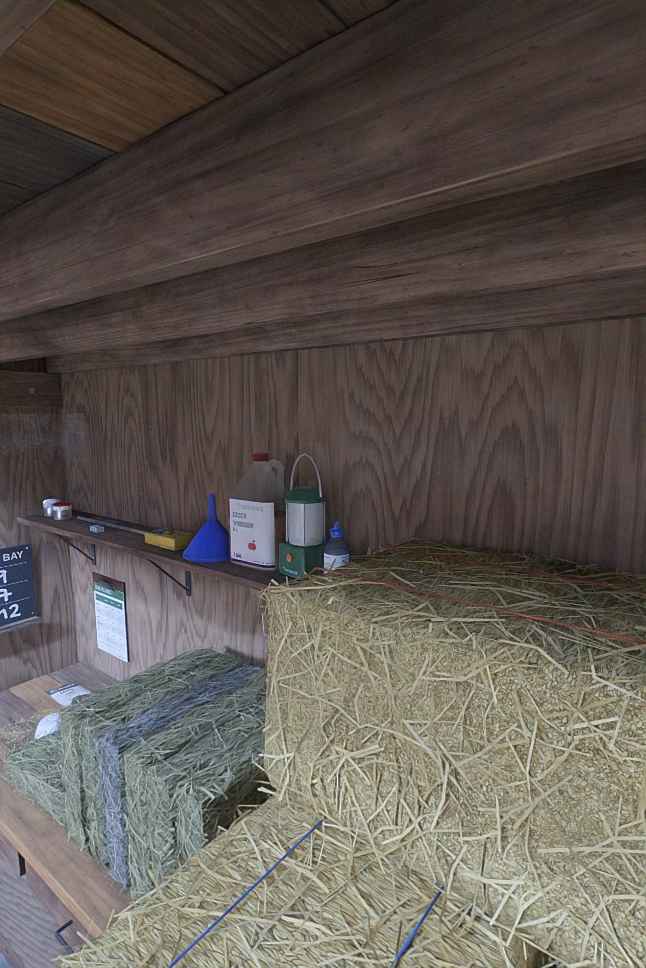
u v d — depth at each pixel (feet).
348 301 2.700
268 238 1.617
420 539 3.733
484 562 3.230
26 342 4.900
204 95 1.665
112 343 4.051
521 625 2.282
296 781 2.716
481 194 1.288
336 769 2.518
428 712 2.189
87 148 1.996
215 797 3.272
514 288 2.263
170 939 2.133
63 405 7.057
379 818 2.397
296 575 4.072
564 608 2.412
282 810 2.827
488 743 2.019
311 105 1.458
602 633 2.114
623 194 1.926
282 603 2.665
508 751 1.989
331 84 1.412
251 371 4.859
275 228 1.586
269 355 4.700
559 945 1.962
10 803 4.774
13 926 5.503
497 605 2.488
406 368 3.889
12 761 4.991
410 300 2.500
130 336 3.890
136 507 6.276
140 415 6.008
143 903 2.312
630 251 1.933
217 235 1.739
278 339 4.435
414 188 1.304
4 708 6.313
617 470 3.122
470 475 3.683
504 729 2.002
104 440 6.535
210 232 1.758
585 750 1.815
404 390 3.920
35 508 7.009
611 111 1.037
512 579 2.892
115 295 3.945
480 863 2.101
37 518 6.589
